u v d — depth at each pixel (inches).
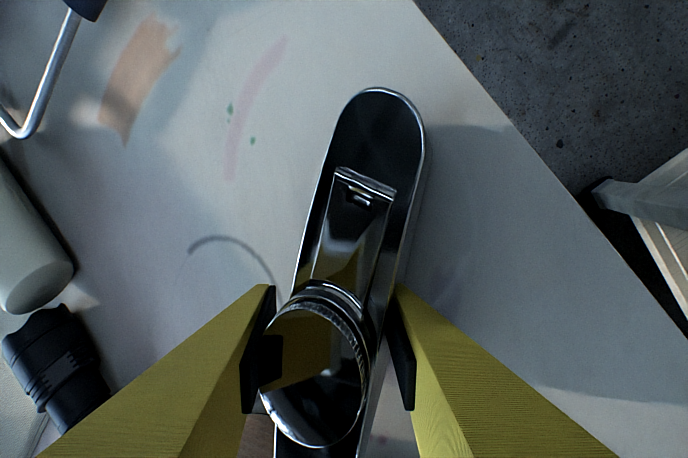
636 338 5.57
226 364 2.22
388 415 6.89
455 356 2.33
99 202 8.46
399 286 3.68
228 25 7.02
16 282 7.56
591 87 30.56
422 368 2.41
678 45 28.58
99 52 8.01
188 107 7.48
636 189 23.65
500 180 5.90
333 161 2.98
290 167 6.95
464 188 6.07
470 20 32.72
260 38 6.86
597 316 5.69
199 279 7.84
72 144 8.52
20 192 8.62
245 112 7.11
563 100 31.25
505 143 5.82
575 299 5.76
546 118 31.77
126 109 7.95
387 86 6.27
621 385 5.69
